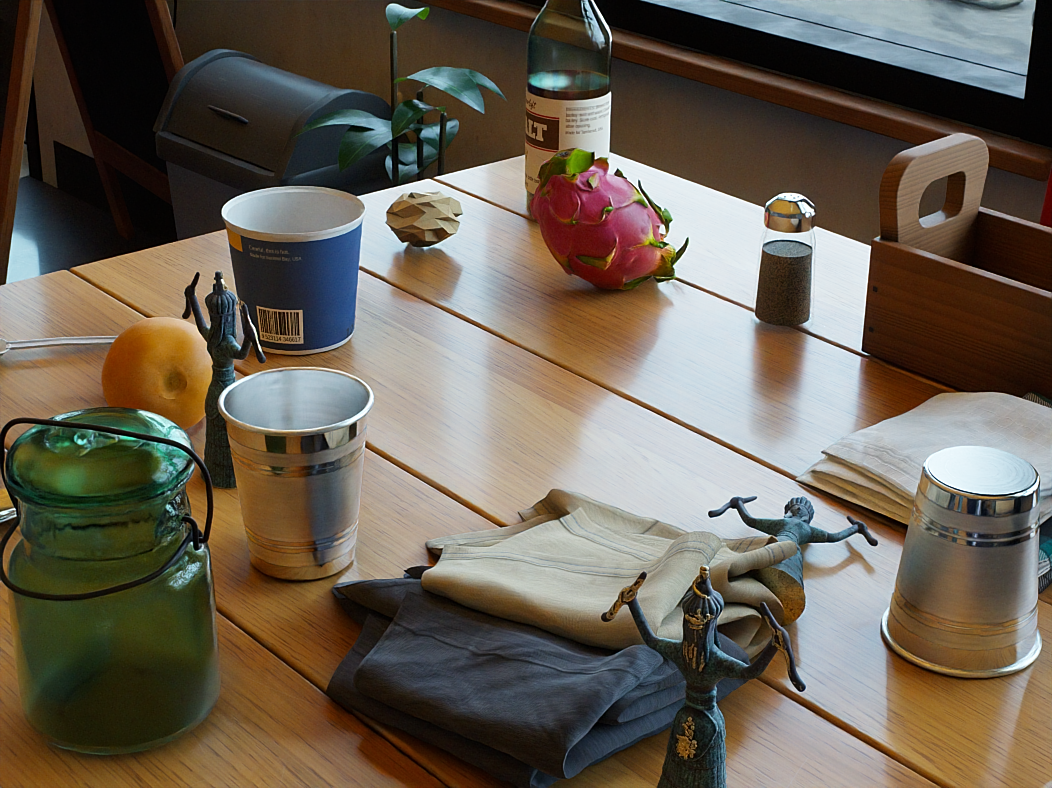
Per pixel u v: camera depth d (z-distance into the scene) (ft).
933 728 2.758
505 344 4.006
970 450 2.923
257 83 8.916
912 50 7.289
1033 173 6.590
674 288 4.307
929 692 2.843
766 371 3.899
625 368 3.902
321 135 8.608
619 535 3.108
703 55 7.743
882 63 7.127
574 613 2.751
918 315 3.841
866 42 7.388
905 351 3.892
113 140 10.910
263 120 8.725
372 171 8.876
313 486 3.018
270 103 8.759
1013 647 2.881
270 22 10.062
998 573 2.828
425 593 2.890
